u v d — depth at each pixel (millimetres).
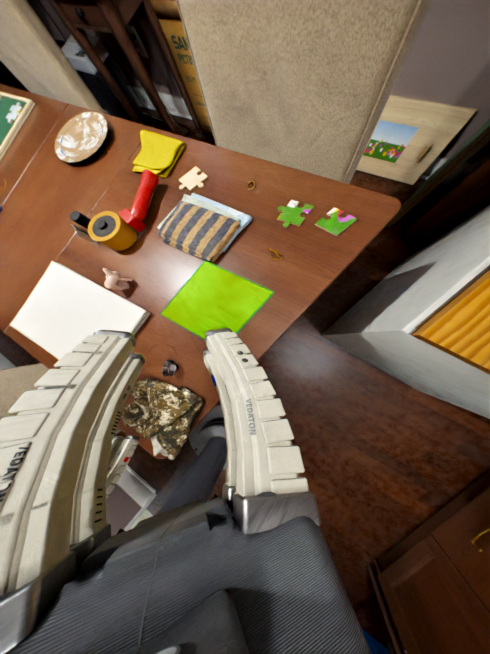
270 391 87
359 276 1044
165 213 456
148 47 1076
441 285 353
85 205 519
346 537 979
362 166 1050
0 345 1676
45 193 559
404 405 958
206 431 1042
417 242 991
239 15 296
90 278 497
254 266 396
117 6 795
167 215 454
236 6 289
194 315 419
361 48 270
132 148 493
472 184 642
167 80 1202
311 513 53
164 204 458
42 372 597
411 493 928
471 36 591
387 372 948
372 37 258
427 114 779
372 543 951
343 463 1003
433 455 917
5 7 465
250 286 394
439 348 308
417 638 673
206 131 1284
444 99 733
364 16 246
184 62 952
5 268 578
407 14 235
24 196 579
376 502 959
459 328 290
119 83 1191
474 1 541
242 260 403
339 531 988
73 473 56
